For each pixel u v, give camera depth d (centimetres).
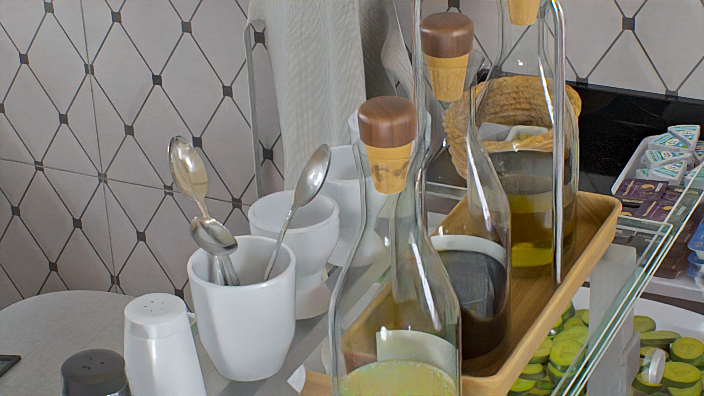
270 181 250.3
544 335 91.5
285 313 88.3
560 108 87.8
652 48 214.8
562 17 85.6
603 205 101.3
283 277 87.1
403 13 228.3
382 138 74.7
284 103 229.5
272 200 95.9
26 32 258.2
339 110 223.4
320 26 223.2
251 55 241.2
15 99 265.1
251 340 87.8
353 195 97.3
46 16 255.2
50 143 265.9
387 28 228.6
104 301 107.7
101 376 77.6
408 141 75.1
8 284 283.6
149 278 269.2
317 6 222.1
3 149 270.8
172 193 259.5
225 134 250.2
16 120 266.9
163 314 82.2
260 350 88.3
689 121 214.9
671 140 207.6
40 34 257.2
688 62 213.5
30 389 99.2
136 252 268.0
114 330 104.6
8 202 275.4
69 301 108.5
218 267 89.9
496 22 222.8
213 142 251.8
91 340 103.6
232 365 88.9
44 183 270.1
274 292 87.0
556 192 90.1
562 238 91.5
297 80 227.4
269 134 246.7
